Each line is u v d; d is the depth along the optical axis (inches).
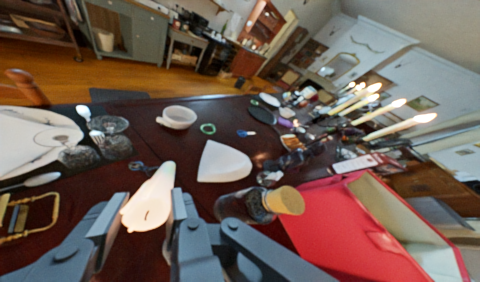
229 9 98.24
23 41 56.00
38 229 8.46
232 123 30.40
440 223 66.80
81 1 50.55
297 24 159.48
